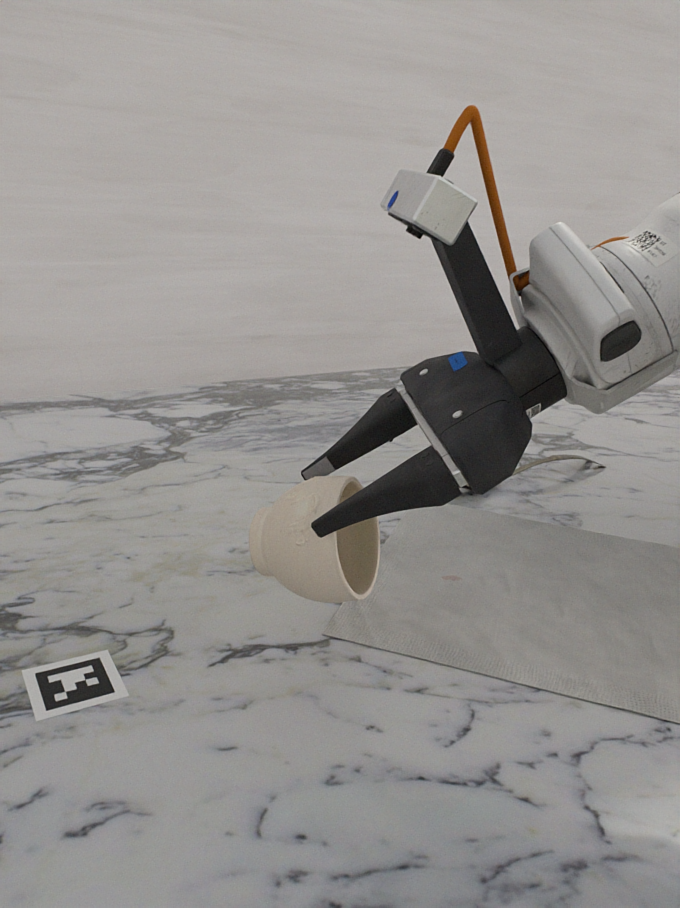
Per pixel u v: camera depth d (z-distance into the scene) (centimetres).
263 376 128.6
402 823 36.9
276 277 124.1
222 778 38.9
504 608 56.4
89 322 110.6
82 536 63.4
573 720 44.9
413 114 128.1
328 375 121.5
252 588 57.1
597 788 39.9
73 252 106.5
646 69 153.0
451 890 33.5
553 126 144.9
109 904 31.9
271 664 48.3
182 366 120.3
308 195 122.6
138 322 114.4
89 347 111.7
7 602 53.2
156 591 55.8
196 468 79.6
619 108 152.4
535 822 37.5
